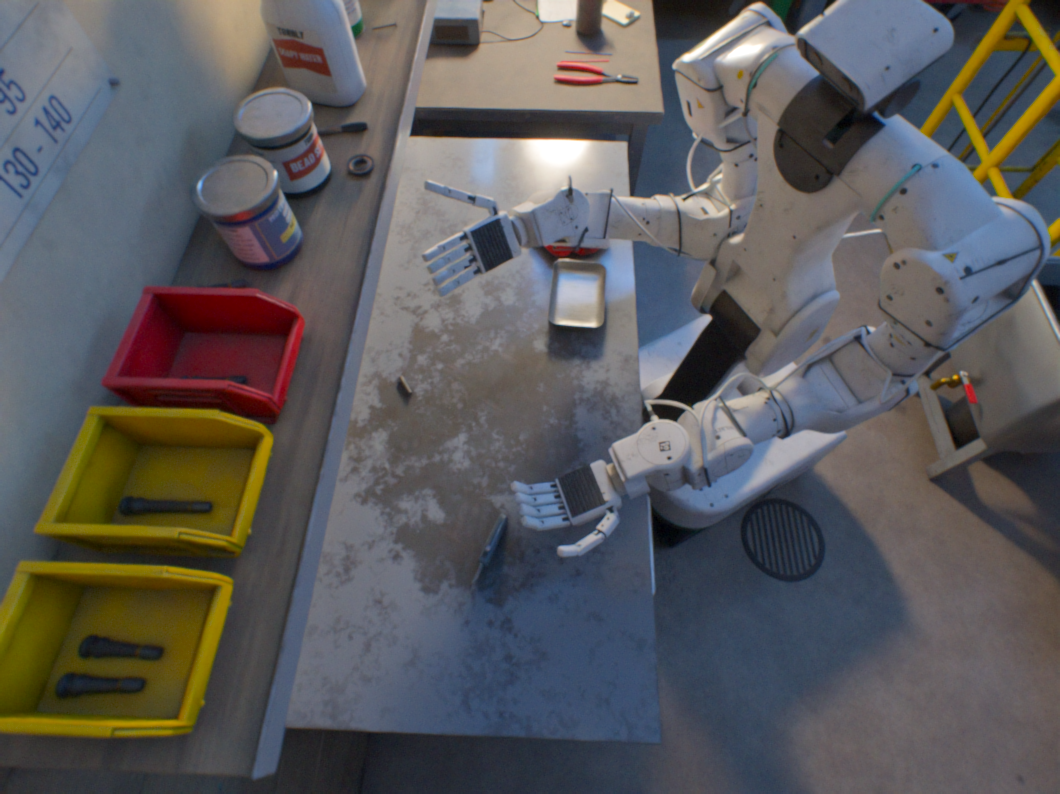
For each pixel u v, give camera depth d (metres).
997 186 1.798
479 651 0.848
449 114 1.455
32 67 0.452
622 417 1.029
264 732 0.415
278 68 0.807
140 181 0.577
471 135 2.065
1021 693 1.571
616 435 1.013
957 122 2.697
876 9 0.599
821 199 0.752
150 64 0.586
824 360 0.921
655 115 1.435
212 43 0.690
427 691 0.823
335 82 0.731
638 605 0.878
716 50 0.817
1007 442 1.550
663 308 2.191
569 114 1.442
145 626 0.454
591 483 0.881
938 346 0.698
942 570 1.727
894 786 1.472
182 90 0.637
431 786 1.475
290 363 0.539
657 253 2.322
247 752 0.419
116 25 0.539
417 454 0.997
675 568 1.732
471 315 1.137
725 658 1.614
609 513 0.859
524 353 1.094
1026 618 1.662
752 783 1.476
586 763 1.497
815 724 1.538
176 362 0.571
